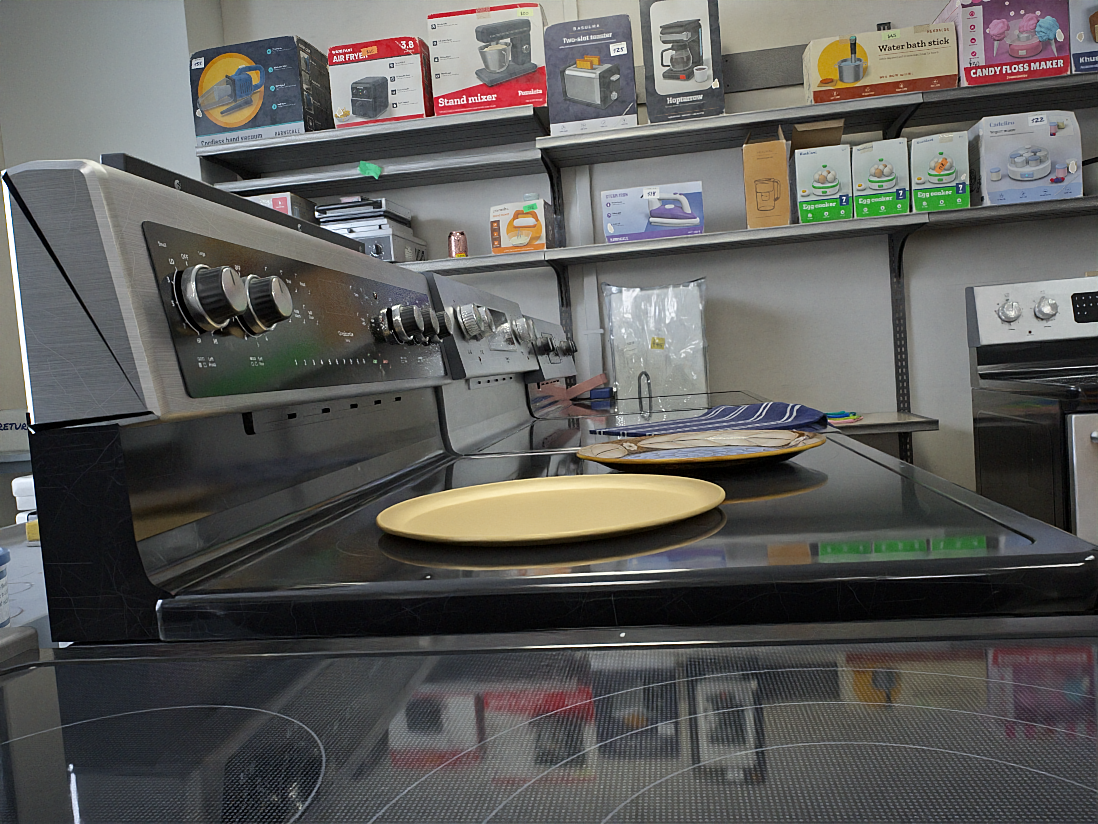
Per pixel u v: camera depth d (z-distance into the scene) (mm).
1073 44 2536
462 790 261
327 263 881
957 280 3035
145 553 549
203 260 628
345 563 599
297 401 732
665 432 1393
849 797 240
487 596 512
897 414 2933
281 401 701
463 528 693
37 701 368
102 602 549
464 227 3300
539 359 2059
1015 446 2119
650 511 705
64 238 533
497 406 1693
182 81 3148
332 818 250
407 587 522
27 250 537
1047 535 517
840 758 263
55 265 535
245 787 274
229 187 3082
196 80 3101
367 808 254
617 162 3192
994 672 320
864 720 288
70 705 360
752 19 3081
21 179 534
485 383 1585
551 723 305
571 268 3247
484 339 1507
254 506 698
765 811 236
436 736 301
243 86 3065
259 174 3393
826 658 347
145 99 3176
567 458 1155
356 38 3314
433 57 2847
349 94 2914
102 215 530
